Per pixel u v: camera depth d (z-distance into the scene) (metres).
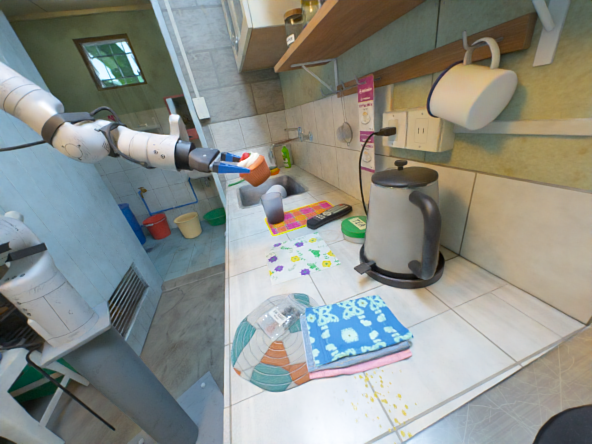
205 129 1.458
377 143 0.660
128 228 1.669
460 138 0.428
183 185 2.886
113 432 0.983
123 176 2.651
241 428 0.284
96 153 0.416
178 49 1.262
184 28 1.234
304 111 1.171
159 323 1.520
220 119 1.461
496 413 0.192
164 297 1.761
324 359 0.327
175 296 1.748
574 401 0.190
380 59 0.569
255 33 0.812
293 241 0.676
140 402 0.687
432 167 0.497
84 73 2.205
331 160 1.016
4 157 0.873
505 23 0.307
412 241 0.404
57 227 1.014
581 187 0.293
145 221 2.803
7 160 0.881
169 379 1.154
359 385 0.303
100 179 1.509
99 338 0.582
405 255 0.417
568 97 0.282
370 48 0.592
